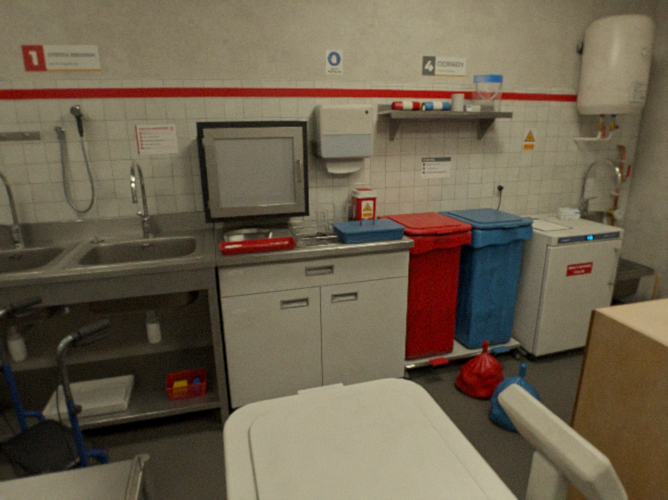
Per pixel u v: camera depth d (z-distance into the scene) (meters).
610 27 2.409
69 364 2.314
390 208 2.644
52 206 2.108
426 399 0.822
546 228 2.500
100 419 1.862
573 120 2.859
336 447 0.690
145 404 1.970
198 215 2.322
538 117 2.773
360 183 2.471
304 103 2.328
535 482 0.737
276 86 2.262
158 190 2.234
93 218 2.180
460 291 2.574
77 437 1.195
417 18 2.384
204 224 2.344
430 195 2.699
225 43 2.143
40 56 1.930
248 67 2.205
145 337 2.432
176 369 2.265
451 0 2.410
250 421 0.766
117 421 1.872
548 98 2.755
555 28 2.644
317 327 2.076
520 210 2.930
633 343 1.170
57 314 2.260
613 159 3.050
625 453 1.214
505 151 2.770
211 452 1.909
